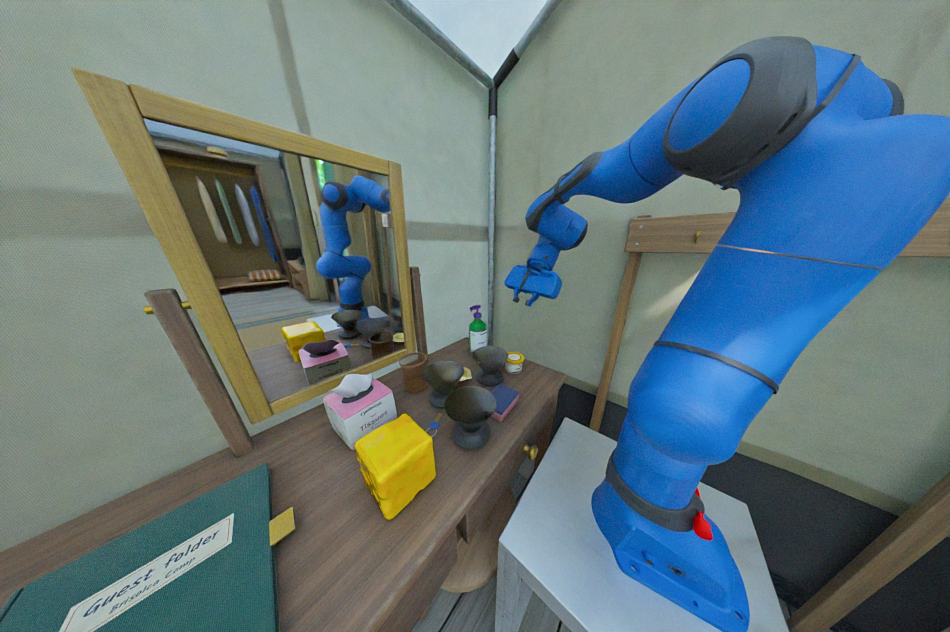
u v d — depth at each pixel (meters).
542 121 0.806
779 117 0.184
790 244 0.192
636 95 0.621
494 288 1.161
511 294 1.095
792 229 0.190
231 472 0.416
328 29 0.493
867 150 0.163
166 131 0.301
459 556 0.522
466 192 0.908
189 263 0.342
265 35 0.426
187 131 0.313
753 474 0.675
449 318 0.992
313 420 0.538
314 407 0.581
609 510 0.399
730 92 0.195
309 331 0.501
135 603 0.251
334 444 0.473
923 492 0.493
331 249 0.489
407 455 0.344
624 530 0.363
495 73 0.855
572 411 1.039
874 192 0.162
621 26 0.605
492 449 0.460
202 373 0.382
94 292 0.347
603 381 0.846
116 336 0.370
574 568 0.364
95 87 0.256
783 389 0.591
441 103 0.738
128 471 0.410
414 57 0.637
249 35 0.411
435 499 0.370
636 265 0.680
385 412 0.506
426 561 0.306
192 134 0.317
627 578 0.353
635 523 0.352
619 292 0.780
